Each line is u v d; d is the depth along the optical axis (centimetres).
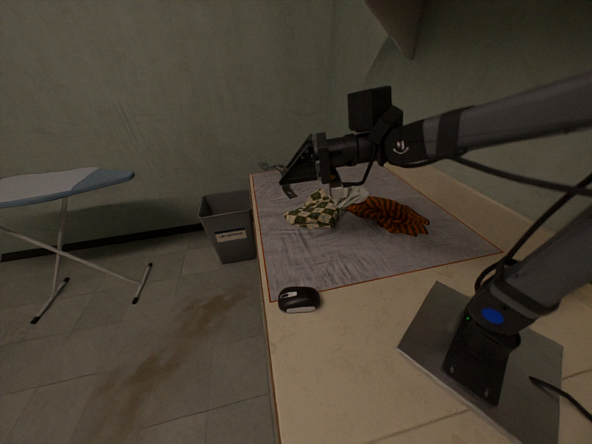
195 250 197.4
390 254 61.6
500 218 61.4
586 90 19.2
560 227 50.8
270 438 97.7
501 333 33.4
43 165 160.7
